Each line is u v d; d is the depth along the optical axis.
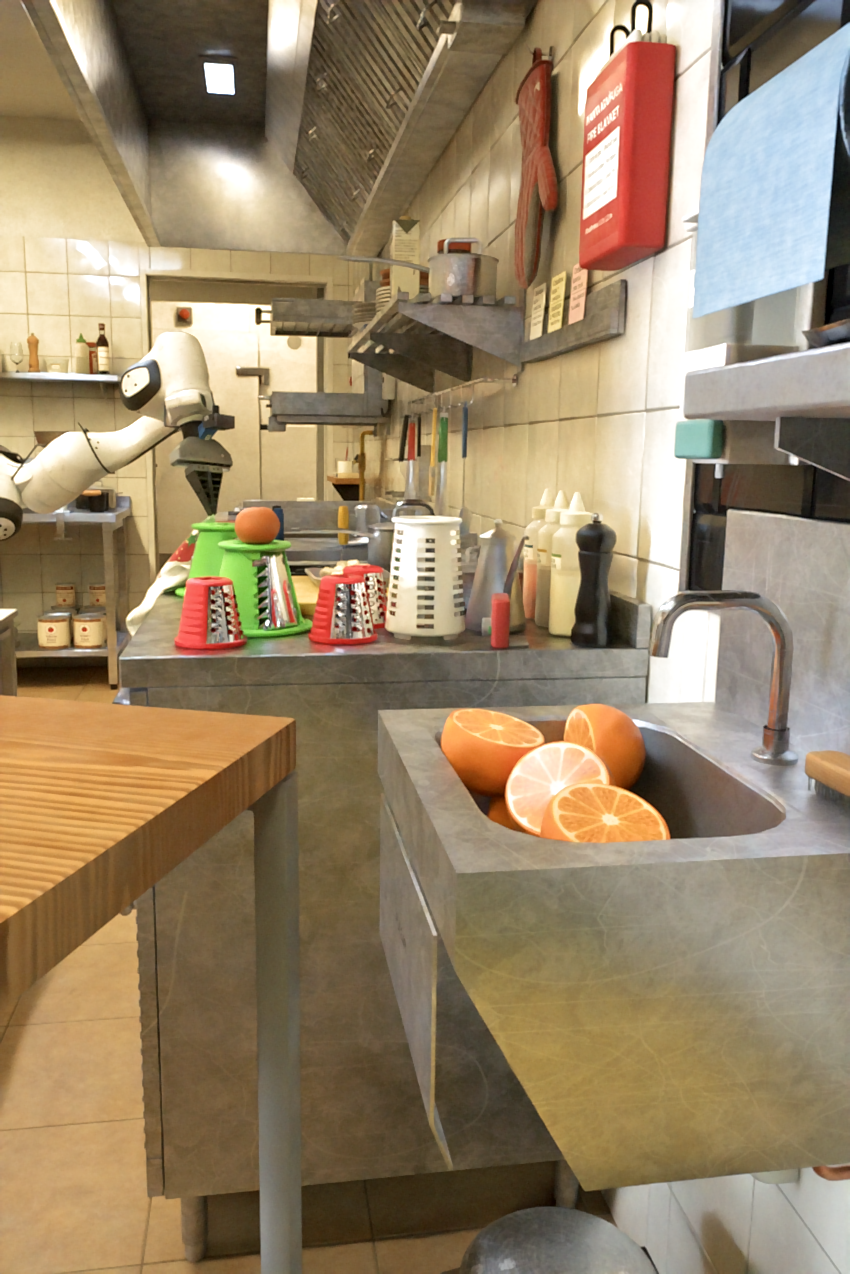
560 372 1.768
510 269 2.096
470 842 0.728
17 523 1.982
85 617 4.949
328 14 2.485
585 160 1.414
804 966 0.731
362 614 1.386
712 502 1.189
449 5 1.983
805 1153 0.760
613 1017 0.713
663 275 1.318
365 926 1.382
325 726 1.323
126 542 5.397
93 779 0.527
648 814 0.801
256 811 0.651
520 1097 1.468
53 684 5.057
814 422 0.508
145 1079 1.371
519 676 1.353
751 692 1.074
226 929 1.350
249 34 3.225
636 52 1.249
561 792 0.806
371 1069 1.422
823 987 0.736
